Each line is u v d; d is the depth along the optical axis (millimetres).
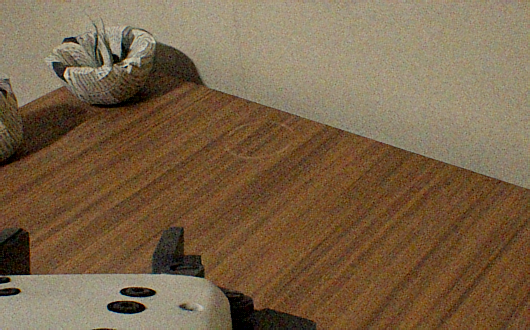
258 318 199
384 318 531
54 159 773
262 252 607
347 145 729
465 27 631
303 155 723
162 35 929
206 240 629
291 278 577
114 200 697
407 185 662
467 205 628
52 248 646
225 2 818
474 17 621
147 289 172
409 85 702
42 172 754
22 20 1156
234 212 658
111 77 804
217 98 846
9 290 167
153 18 924
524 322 515
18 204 710
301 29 760
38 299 162
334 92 774
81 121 837
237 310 202
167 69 960
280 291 566
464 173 667
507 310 526
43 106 878
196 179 710
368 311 539
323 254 596
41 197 716
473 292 543
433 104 695
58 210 694
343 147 727
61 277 186
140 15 939
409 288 553
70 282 179
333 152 721
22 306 157
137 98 869
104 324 148
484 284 549
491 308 529
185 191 695
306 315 542
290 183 686
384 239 603
